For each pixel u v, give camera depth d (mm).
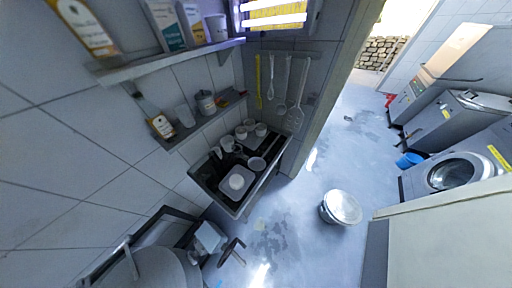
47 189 410
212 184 901
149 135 640
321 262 1071
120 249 605
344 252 1098
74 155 437
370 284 857
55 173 413
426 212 765
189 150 917
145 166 687
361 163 1736
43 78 323
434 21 2026
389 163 1682
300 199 1492
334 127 2336
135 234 651
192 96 754
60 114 374
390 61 3995
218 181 913
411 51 2404
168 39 442
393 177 1536
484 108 1094
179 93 680
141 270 528
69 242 521
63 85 357
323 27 556
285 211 1417
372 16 443
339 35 540
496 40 1080
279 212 1416
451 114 1249
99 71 384
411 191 1225
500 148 742
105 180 551
